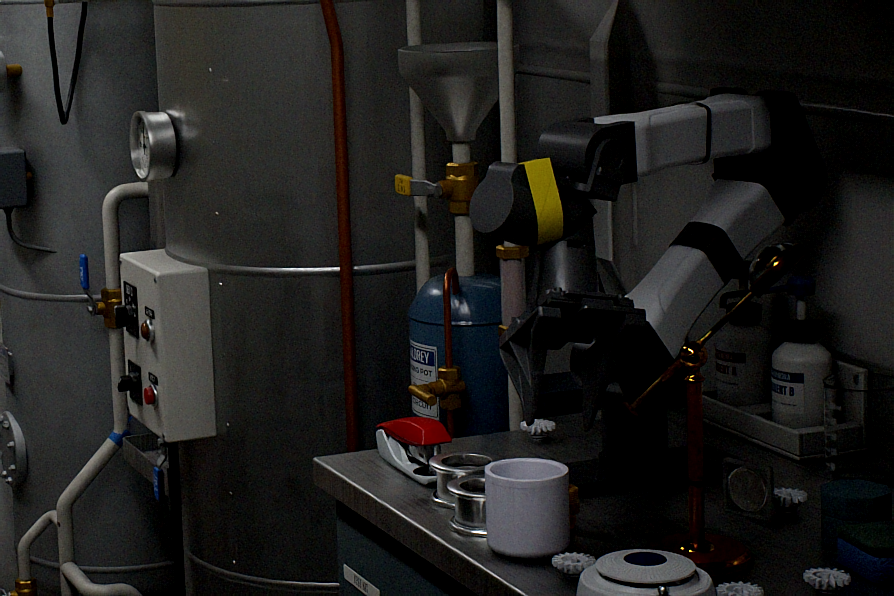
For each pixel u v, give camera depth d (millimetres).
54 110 3530
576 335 1927
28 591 3558
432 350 2311
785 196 2017
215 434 2606
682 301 1987
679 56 2336
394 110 2489
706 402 2169
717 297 2305
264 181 2510
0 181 3529
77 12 3496
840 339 2095
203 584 2673
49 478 3641
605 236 2433
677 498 1927
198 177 2574
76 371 3584
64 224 3553
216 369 2593
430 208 2524
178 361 2581
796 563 1731
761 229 2028
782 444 2042
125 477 3599
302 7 2465
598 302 1850
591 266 1894
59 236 3560
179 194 2618
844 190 2066
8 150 3539
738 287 2263
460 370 2270
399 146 2496
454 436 2277
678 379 2384
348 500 2047
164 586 3637
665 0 2354
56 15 3505
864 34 2014
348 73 2473
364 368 2519
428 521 1899
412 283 2522
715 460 2007
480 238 2605
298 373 2529
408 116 2497
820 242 2112
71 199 3543
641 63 2416
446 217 2541
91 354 3573
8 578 4009
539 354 1863
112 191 3447
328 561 2553
